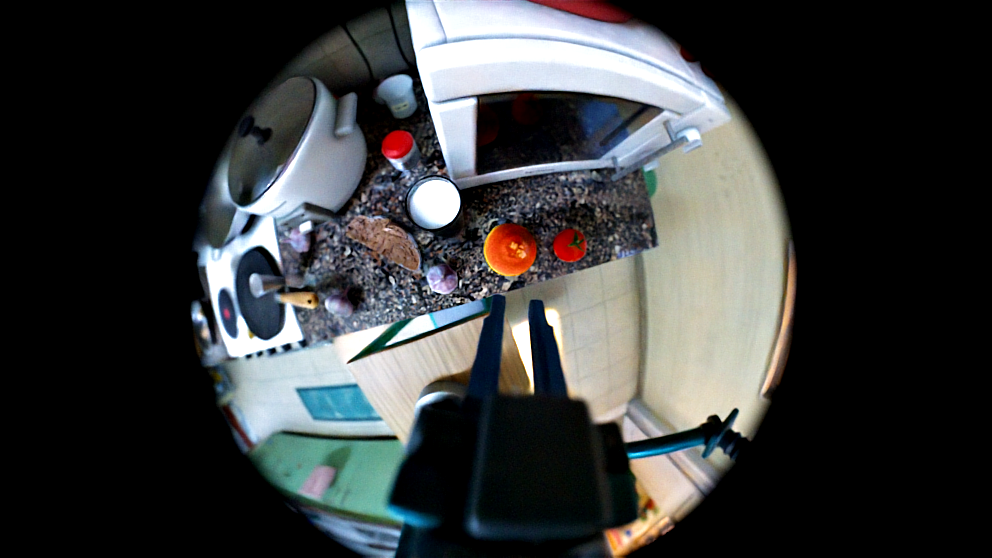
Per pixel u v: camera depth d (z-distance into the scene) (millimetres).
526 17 68
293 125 128
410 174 323
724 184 496
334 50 150
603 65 84
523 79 102
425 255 345
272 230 291
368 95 282
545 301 1306
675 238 925
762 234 368
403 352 371
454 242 348
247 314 290
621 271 1343
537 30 72
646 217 382
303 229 244
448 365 384
